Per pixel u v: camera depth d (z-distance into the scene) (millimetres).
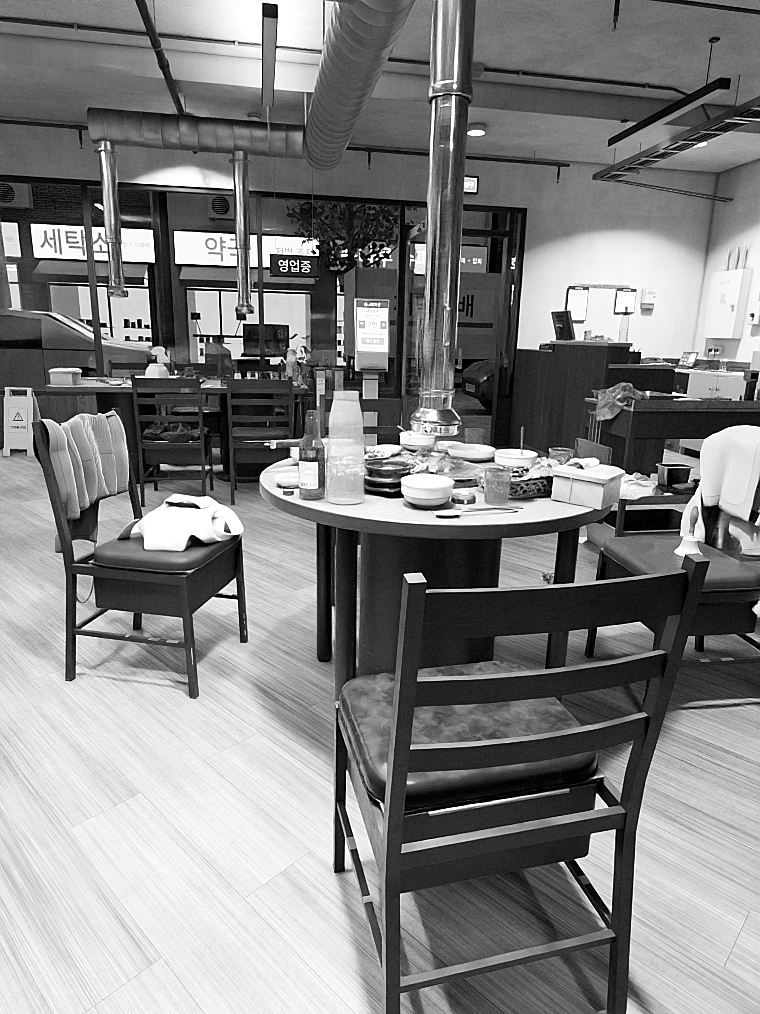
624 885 1028
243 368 5847
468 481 1795
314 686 2111
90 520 2245
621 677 876
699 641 2400
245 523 3882
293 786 1644
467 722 1144
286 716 1943
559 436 5654
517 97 4425
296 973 1165
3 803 1561
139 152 5585
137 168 5613
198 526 2014
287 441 1908
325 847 1452
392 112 5011
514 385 6634
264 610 2678
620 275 6646
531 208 6309
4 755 1735
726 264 6392
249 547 3453
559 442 5657
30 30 3772
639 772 978
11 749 1760
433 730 1118
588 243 6500
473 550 1743
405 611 756
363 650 1934
